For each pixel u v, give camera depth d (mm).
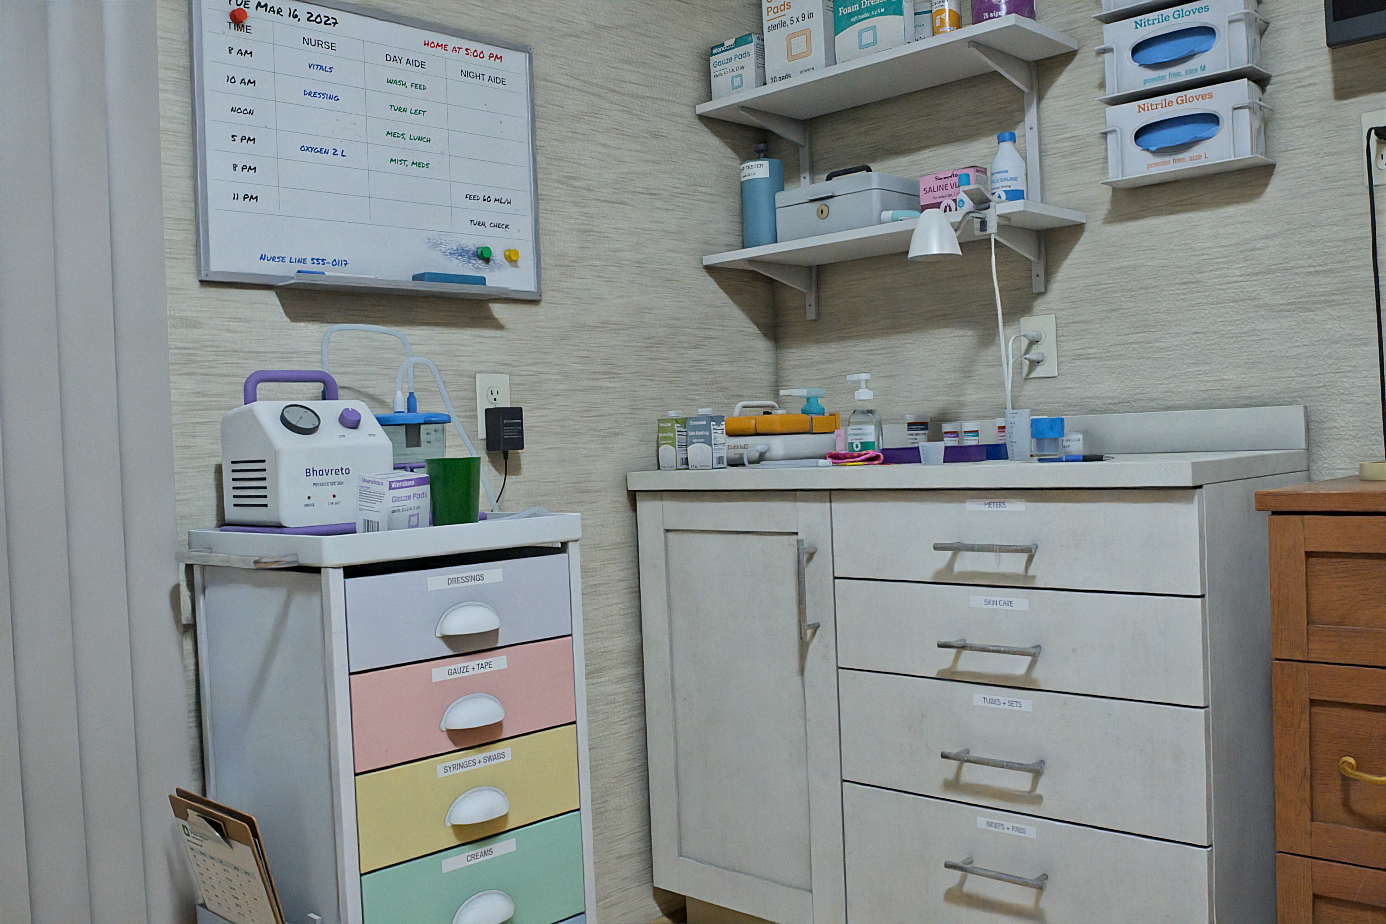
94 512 1685
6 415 1613
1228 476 1762
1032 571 1866
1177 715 1720
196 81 1845
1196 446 2113
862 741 2096
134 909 1708
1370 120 1928
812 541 2152
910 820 2035
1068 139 2288
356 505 1662
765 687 2250
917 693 2016
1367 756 1544
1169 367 2176
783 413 2449
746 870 2299
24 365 1625
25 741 1620
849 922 2129
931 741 2001
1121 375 2238
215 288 1878
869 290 2609
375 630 1584
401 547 1607
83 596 1676
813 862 2178
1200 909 1706
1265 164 2038
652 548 2424
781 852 2239
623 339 2466
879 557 2057
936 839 2001
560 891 1787
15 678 1615
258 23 1920
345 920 1551
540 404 2316
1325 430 2001
